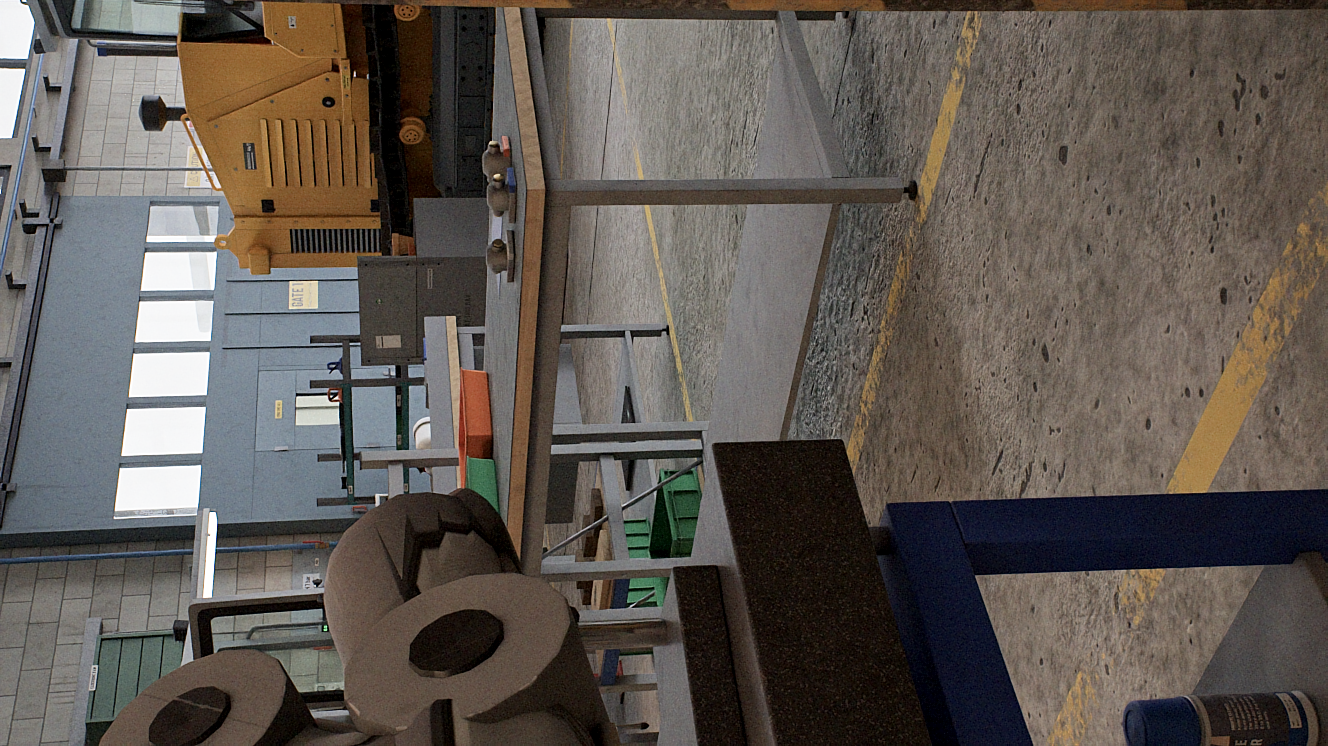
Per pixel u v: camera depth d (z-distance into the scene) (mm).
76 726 11545
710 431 4937
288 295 14635
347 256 12821
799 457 1459
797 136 3847
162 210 15473
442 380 6249
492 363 4501
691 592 1427
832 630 1331
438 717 120
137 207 15241
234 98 11697
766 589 1353
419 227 10046
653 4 1251
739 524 1398
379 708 124
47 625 12195
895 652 1322
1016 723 1348
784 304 4005
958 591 1436
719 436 4809
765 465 1448
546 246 3541
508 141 3739
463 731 119
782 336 4033
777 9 1271
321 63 11584
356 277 14872
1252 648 1637
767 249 4164
